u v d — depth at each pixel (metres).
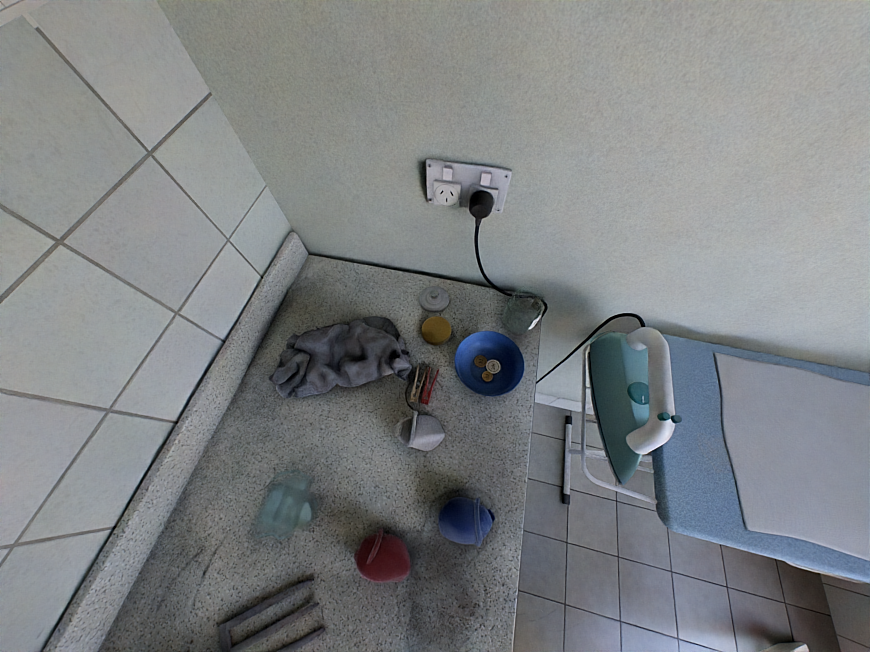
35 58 0.267
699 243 0.461
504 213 0.497
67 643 0.368
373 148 0.447
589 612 1.094
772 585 1.116
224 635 0.405
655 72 0.300
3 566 0.314
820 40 0.257
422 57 0.334
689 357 0.598
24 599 0.337
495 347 0.580
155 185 0.382
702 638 1.056
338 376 0.529
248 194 0.529
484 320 0.622
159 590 0.435
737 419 0.543
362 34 0.328
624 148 0.368
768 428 0.536
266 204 0.576
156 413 0.445
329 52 0.350
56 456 0.339
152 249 0.394
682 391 0.569
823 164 0.335
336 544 0.456
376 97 0.382
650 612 1.090
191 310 0.466
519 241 0.544
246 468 0.506
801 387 0.567
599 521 1.217
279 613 0.421
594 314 0.691
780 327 0.585
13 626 0.332
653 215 0.437
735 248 0.454
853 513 0.476
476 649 0.401
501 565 0.440
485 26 0.299
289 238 0.641
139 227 0.374
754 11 0.252
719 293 0.543
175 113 0.387
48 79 0.277
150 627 0.417
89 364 0.352
